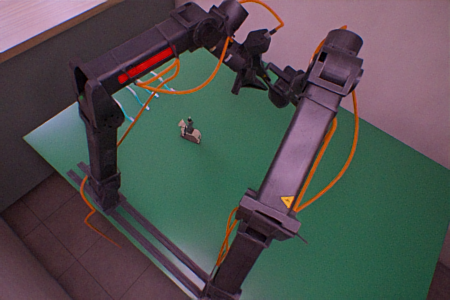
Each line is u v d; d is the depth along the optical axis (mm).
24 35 1069
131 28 1464
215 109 1019
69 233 1548
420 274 770
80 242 1528
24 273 1177
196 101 1032
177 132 952
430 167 963
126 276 1459
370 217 846
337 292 728
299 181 363
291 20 1204
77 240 1533
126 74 461
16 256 1262
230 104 1038
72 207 1626
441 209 881
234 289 538
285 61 1377
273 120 1015
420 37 934
